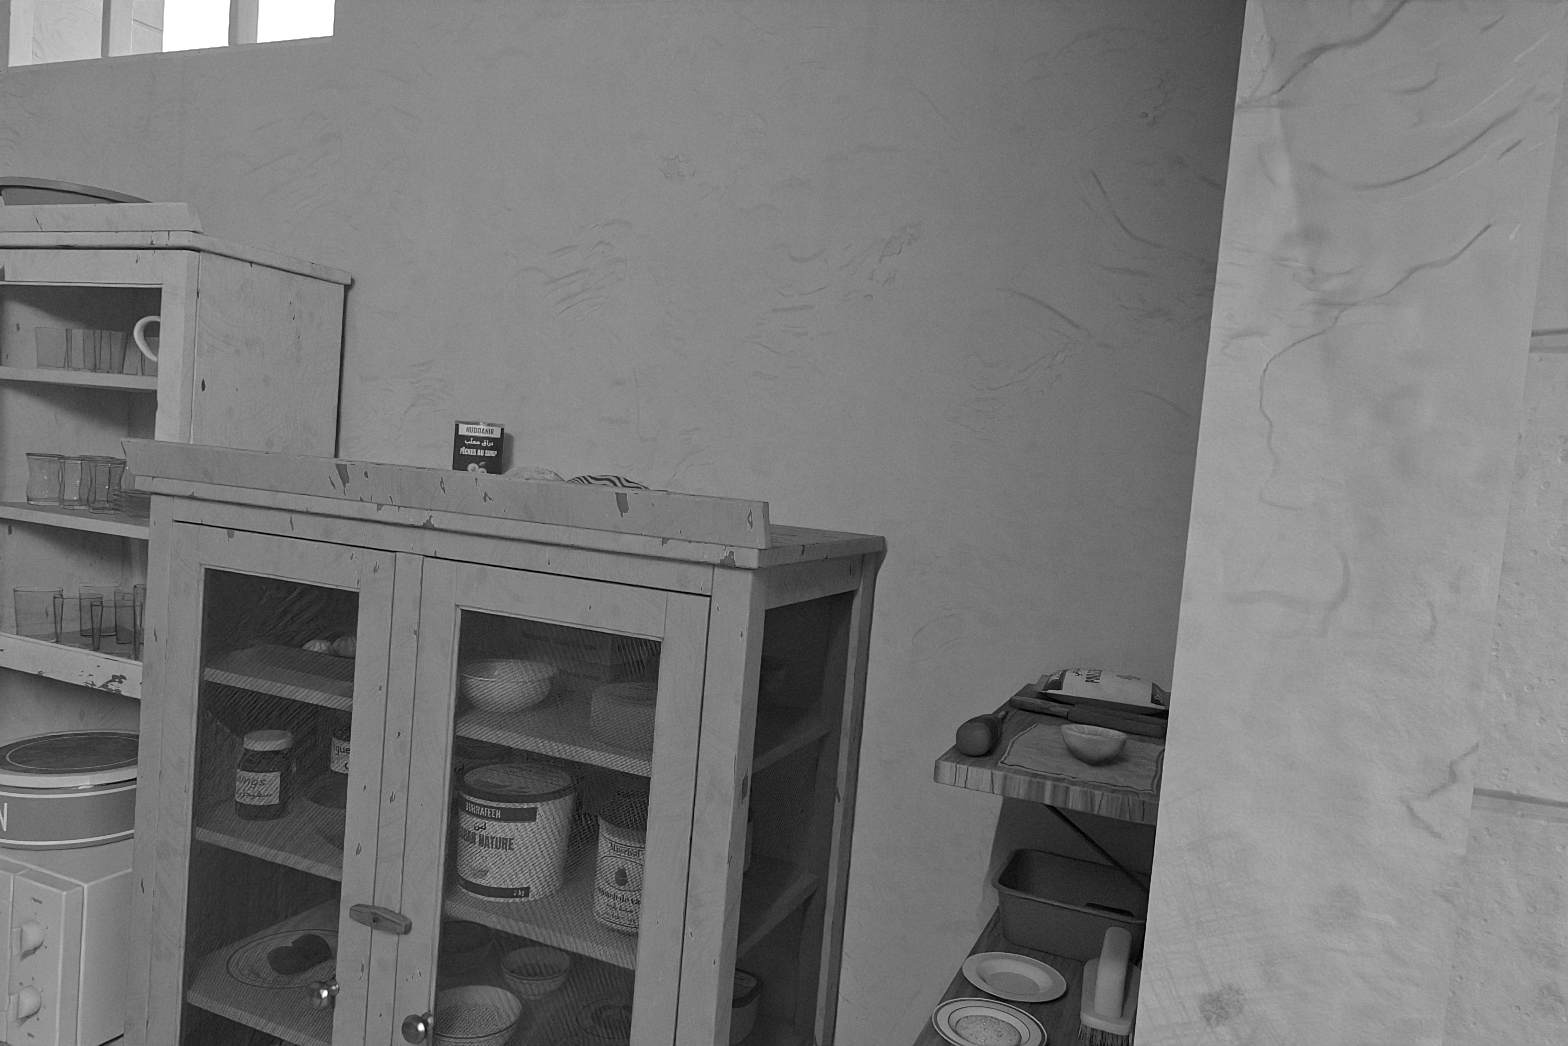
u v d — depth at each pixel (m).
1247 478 0.720
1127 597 1.384
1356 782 0.699
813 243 1.541
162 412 1.613
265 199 1.955
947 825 1.484
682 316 1.627
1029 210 1.421
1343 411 0.696
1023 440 1.431
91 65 2.128
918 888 1.503
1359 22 0.688
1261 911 0.723
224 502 1.414
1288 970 0.717
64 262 1.691
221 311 1.643
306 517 1.359
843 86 1.518
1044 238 1.414
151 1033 1.493
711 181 1.603
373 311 1.863
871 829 1.528
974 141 1.448
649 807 1.177
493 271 1.762
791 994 1.541
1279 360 0.710
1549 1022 0.661
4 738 2.284
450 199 1.792
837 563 1.365
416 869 1.302
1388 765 0.691
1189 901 0.740
